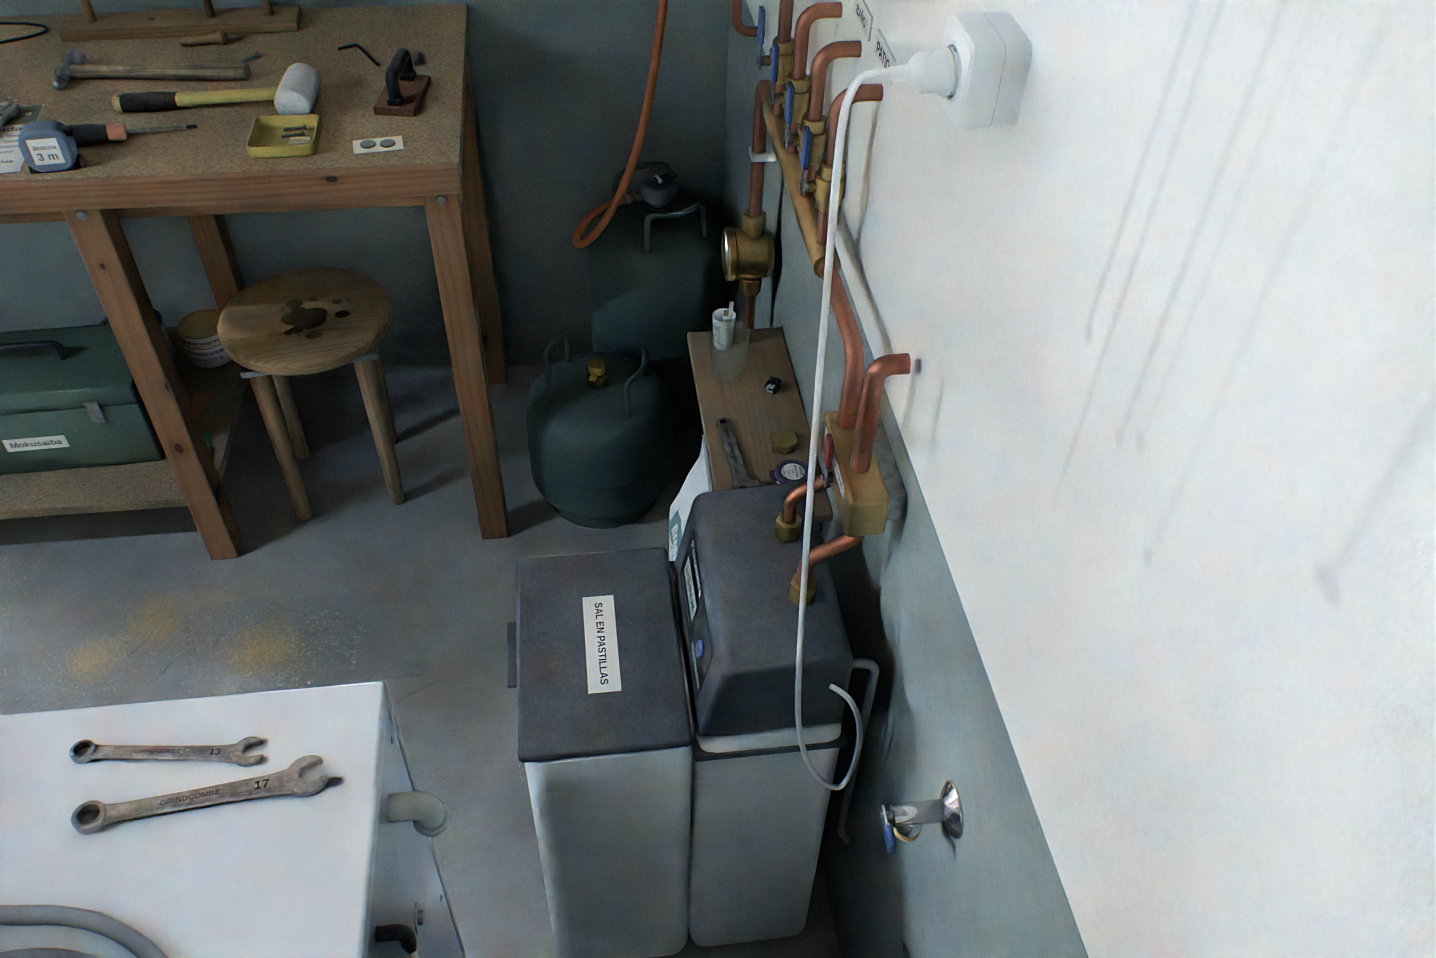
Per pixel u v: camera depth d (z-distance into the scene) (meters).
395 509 2.443
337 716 1.093
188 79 1.914
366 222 2.465
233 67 1.908
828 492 1.644
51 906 0.942
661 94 2.347
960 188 1.006
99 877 0.975
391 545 2.371
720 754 1.382
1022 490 0.913
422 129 1.828
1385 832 0.514
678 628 1.491
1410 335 0.477
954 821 1.132
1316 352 0.538
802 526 1.436
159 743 1.068
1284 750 0.586
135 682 2.118
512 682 1.411
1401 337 0.482
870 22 1.246
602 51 2.268
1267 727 0.600
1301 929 0.583
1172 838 0.710
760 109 1.702
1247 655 0.613
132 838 1.001
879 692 1.427
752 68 2.026
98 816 1.002
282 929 0.948
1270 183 0.564
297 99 1.802
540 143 2.388
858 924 1.650
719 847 1.548
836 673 1.315
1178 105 0.643
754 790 1.453
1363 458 0.511
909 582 1.257
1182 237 0.648
